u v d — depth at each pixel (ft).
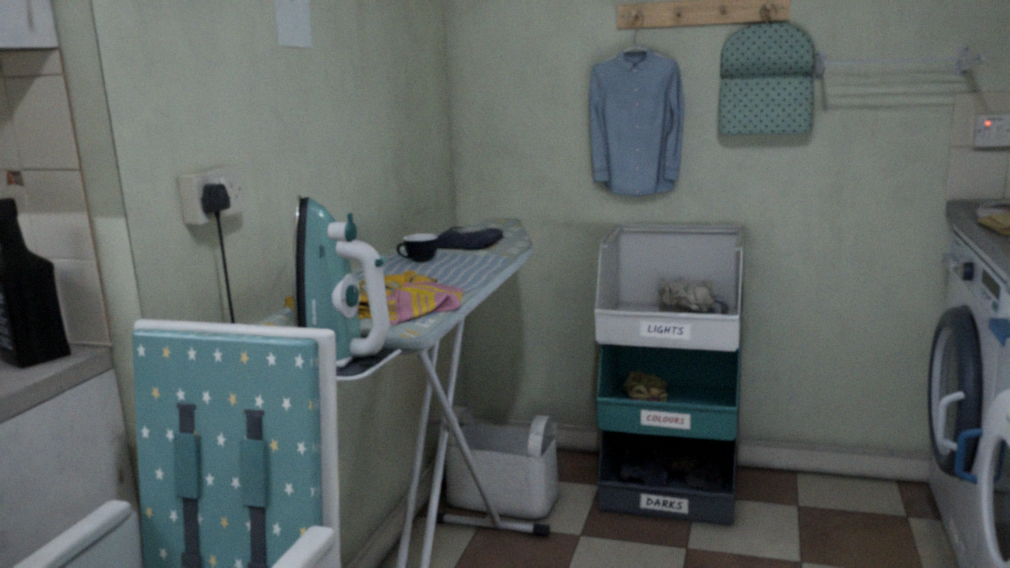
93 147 4.547
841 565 7.503
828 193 8.388
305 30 6.308
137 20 4.637
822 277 8.617
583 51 8.690
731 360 8.988
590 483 9.114
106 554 4.119
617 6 8.430
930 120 7.963
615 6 8.485
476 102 9.149
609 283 8.634
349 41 6.984
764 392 9.104
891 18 7.830
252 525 4.099
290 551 3.743
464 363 10.011
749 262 8.783
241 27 5.551
